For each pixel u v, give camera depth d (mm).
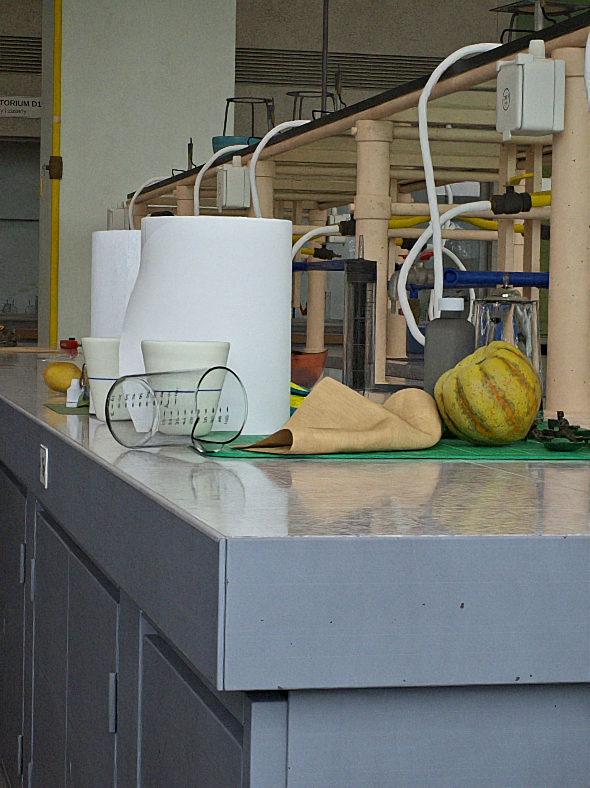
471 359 1756
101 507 1526
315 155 4207
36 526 2340
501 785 1102
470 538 1064
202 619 1081
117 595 1673
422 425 1704
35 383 3051
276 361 1860
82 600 1864
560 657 1079
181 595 1151
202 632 1081
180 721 1303
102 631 1713
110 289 2136
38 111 8356
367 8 8653
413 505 1226
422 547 1058
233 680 1039
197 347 1716
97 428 1945
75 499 1705
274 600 1042
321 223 6144
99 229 6579
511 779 1103
